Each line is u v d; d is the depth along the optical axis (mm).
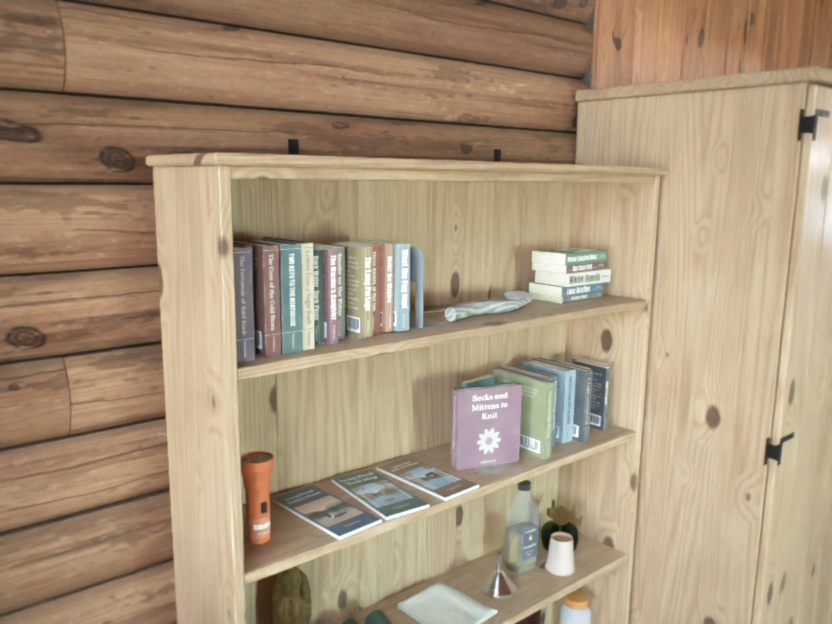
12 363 1267
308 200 1506
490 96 1857
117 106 1299
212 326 1179
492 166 1451
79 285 1293
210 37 1380
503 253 1905
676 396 1917
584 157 2056
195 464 1298
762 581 1799
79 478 1333
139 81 1310
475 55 1830
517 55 1913
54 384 1289
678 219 1857
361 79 1602
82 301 1292
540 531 2170
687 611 1962
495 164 1456
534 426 1780
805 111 1612
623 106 1943
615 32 2133
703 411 1863
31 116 1204
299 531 1395
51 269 1271
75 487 1331
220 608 1283
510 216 1901
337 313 1358
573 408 1885
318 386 1591
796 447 1805
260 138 1467
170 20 1340
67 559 1336
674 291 1888
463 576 1919
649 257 1888
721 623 1889
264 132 1474
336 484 1608
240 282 1195
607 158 1998
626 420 1997
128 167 1318
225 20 1411
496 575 1840
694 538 1922
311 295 1301
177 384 1321
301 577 1513
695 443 1890
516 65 1934
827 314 1807
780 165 1652
